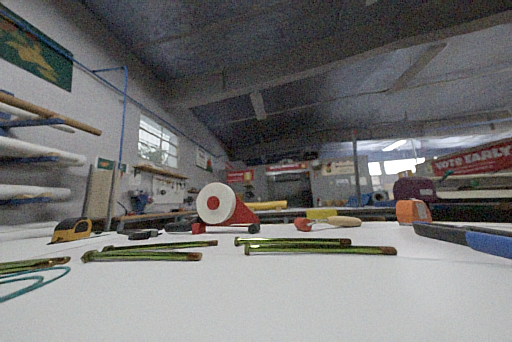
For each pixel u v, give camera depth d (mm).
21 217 1918
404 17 3328
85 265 244
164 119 4006
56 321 123
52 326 119
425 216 435
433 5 3245
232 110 5406
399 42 3196
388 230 373
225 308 111
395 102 5827
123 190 2881
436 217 1871
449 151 10557
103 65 2822
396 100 5723
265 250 223
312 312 103
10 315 143
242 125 6427
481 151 4253
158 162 3715
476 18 3106
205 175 5789
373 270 162
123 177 2899
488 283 146
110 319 114
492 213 1806
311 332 89
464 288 136
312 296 120
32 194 1713
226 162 8002
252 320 99
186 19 2890
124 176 2917
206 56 3517
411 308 109
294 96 5082
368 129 7704
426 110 6385
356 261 185
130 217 2243
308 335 87
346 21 3239
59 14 2449
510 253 204
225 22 2817
